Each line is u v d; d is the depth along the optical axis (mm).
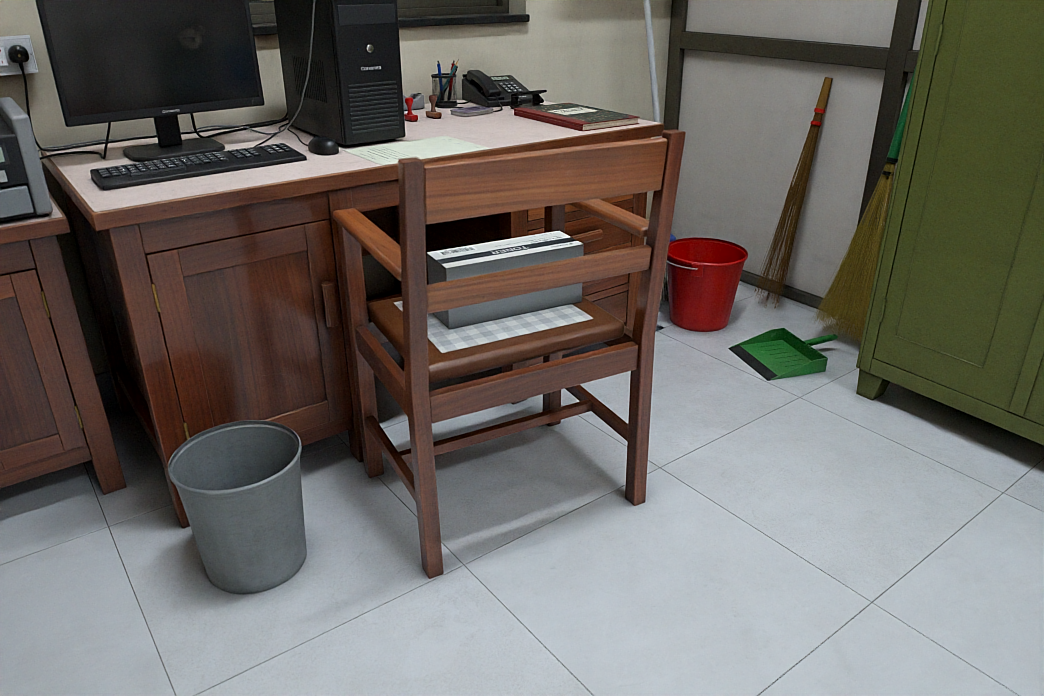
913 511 1801
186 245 1540
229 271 1616
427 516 1546
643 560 1658
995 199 1830
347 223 1585
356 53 1808
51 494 1865
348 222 1588
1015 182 1784
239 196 1539
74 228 1968
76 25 1633
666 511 1810
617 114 2208
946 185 1917
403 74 2479
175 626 1485
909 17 2336
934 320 2037
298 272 1713
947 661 1400
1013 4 1684
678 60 3111
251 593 1565
